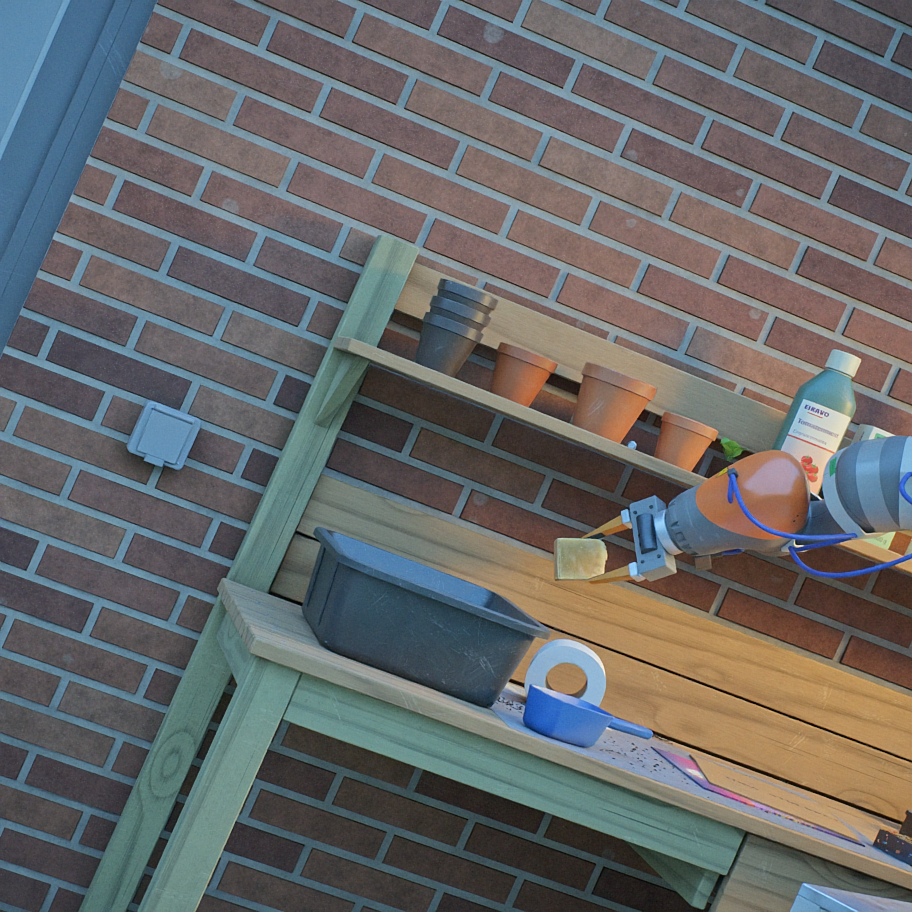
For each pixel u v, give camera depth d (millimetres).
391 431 3101
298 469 3017
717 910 2653
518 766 2588
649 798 2623
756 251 3178
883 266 3216
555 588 3130
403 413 3107
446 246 3089
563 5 3091
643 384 2977
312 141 3040
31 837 3064
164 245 3015
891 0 3176
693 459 3037
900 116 3199
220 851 2525
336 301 3072
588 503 3167
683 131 3139
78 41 3092
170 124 3000
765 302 3188
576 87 3103
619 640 3156
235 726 2514
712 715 3195
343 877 3156
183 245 3024
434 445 3116
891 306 3224
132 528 3050
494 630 2643
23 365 2995
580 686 3152
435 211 3086
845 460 2762
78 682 3058
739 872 2653
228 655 2824
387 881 3169
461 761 2574
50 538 3030
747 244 3174
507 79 3083
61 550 3031
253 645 2489
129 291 3012
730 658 3191
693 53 3130
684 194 3148
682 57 3131
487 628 2642
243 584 3018
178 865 2517
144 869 3034
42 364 3004
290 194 3045
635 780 2593
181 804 3098
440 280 2959
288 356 3063
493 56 3075
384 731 2553
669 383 3131
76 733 3060
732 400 3151
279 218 3042
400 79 3053
